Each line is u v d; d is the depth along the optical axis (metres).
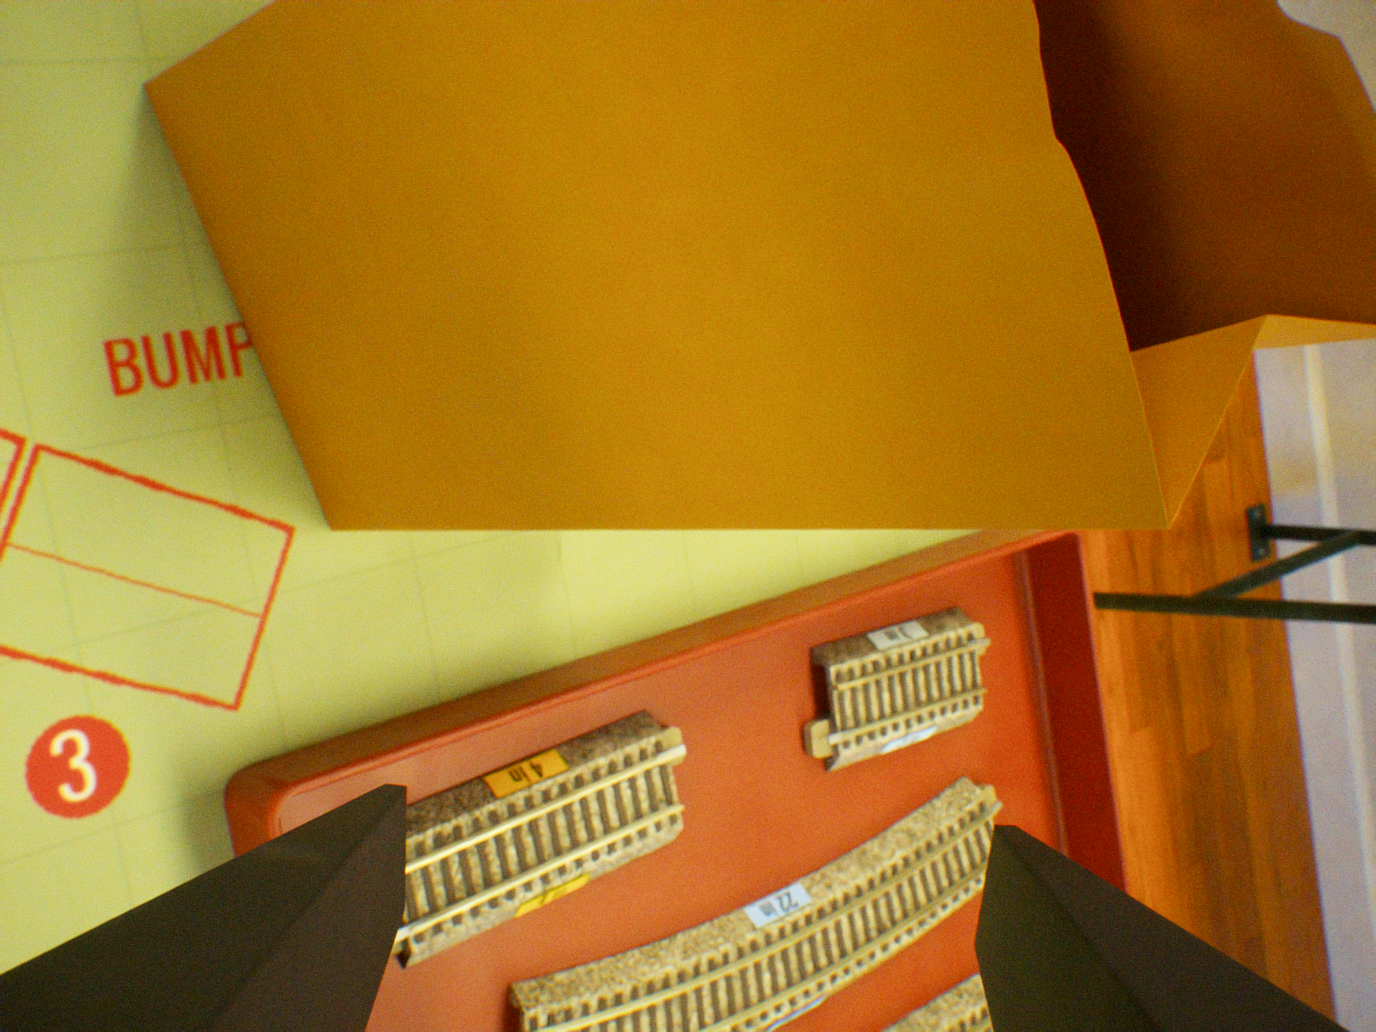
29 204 0.393
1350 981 2.307
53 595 0.397
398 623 0.456
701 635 0.497
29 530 0.393
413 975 0.455
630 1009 0.488
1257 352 2.211
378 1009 0.448
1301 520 2.211
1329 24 2.045
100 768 0.404
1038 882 0.097
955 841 0.580
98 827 0.404
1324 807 2.279
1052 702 0.624
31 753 0.393
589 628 0.498
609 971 0.492
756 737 0.536
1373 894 2.250
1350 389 2.125
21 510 0.392
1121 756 2.025
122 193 0.407
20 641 0.392
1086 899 0.094
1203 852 2.135
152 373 0.412
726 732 0.528
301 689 0.438
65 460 0.398
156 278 0.413
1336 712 2.231
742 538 0.537
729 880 0.528
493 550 0.476
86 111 0.402
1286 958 2.258
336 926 0.092
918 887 0.572
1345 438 2.146
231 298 0.425
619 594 0.505
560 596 0.491
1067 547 0.601
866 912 0.555
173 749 0.416
